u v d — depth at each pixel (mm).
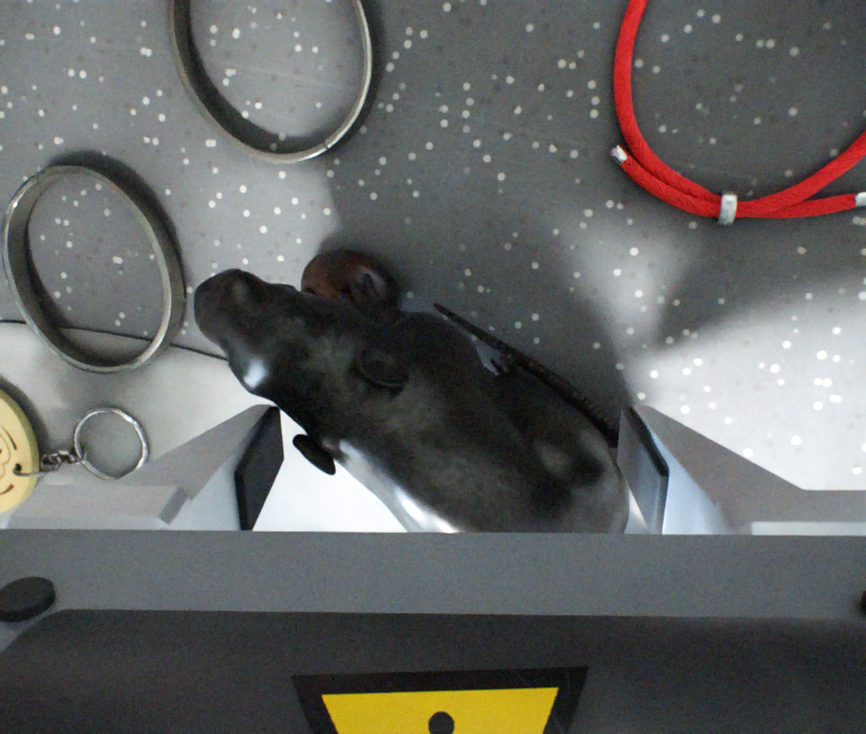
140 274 224
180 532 95
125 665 52
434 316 181
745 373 192
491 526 143
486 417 159
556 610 80
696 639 55
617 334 196
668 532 138
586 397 192
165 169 214
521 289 199
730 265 186
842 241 180
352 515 225
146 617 59
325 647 54
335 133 193
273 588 84
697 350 193
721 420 196
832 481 193
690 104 180
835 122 174
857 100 172
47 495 110
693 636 55
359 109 190
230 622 58
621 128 182
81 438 240
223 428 152
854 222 178
